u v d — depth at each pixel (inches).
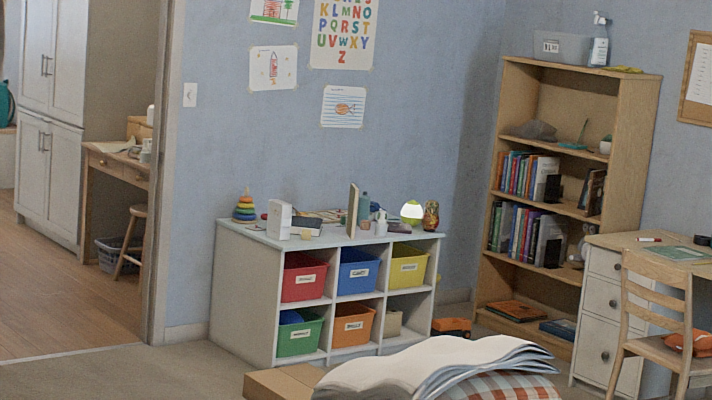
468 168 250.83
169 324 209.32
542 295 241.25
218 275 210.69
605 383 201.46
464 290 257.84
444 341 132.38
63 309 224.35
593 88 227.69
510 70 232.31
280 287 195.20
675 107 213.46
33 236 279.67
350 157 228.41
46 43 269.54
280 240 197.58
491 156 252.78
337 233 207.51
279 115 214.95
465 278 257.99
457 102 244.24
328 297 204.55
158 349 206.52
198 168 205.98
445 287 254.41
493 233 237.77
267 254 197.21
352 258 217.16
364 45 224.40
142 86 262.56
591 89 228.11
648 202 219.39
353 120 226.77
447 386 114.42
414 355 129.72
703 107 208.10
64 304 227.63
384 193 236.44
